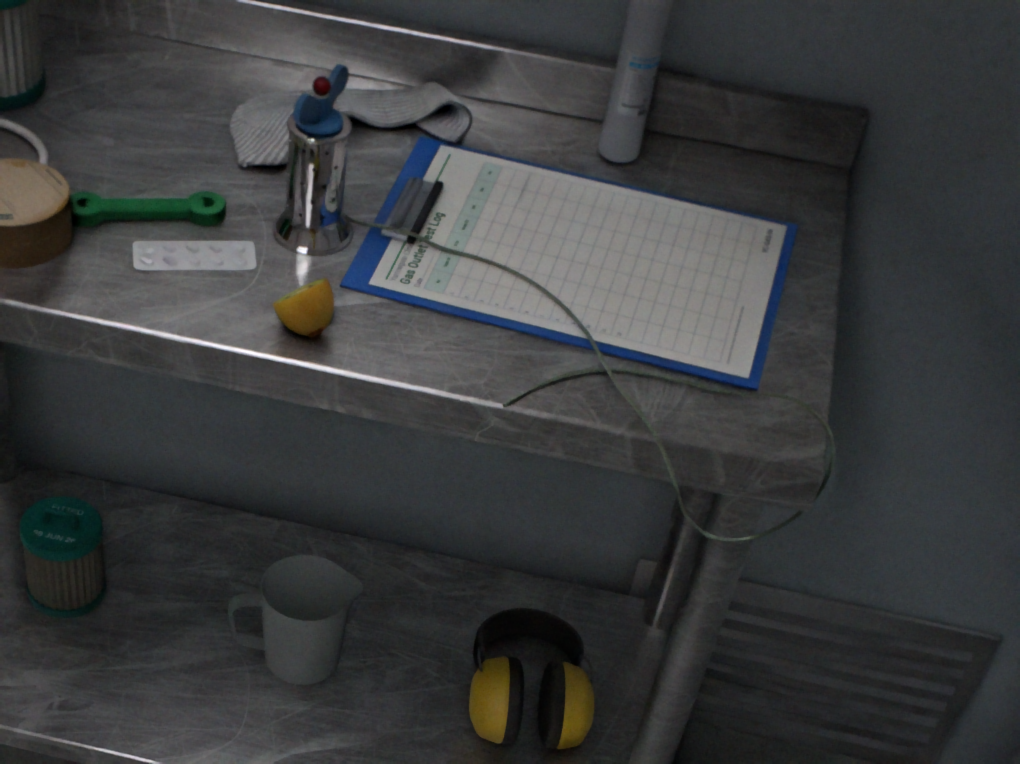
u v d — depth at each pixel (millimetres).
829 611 1826
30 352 1829
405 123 1419
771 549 1787
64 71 1446
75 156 1364
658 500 1774
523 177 1381
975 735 1923
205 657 1759
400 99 1442
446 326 1254
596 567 1868
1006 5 1312
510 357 1235
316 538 1883
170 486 1932
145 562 1841
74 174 1348
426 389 1206
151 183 1347
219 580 1831
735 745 2028
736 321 1275
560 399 1208
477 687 1671
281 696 1731
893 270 1507
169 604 1804
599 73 1417
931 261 1492
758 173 1416
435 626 1809
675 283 1301
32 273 1261
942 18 1332
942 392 1590
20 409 1897
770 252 1336
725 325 1271
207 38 1480
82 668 1738
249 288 1267
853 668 1879
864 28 1352
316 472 1861
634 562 1848
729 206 1381
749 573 1820
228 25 1466
